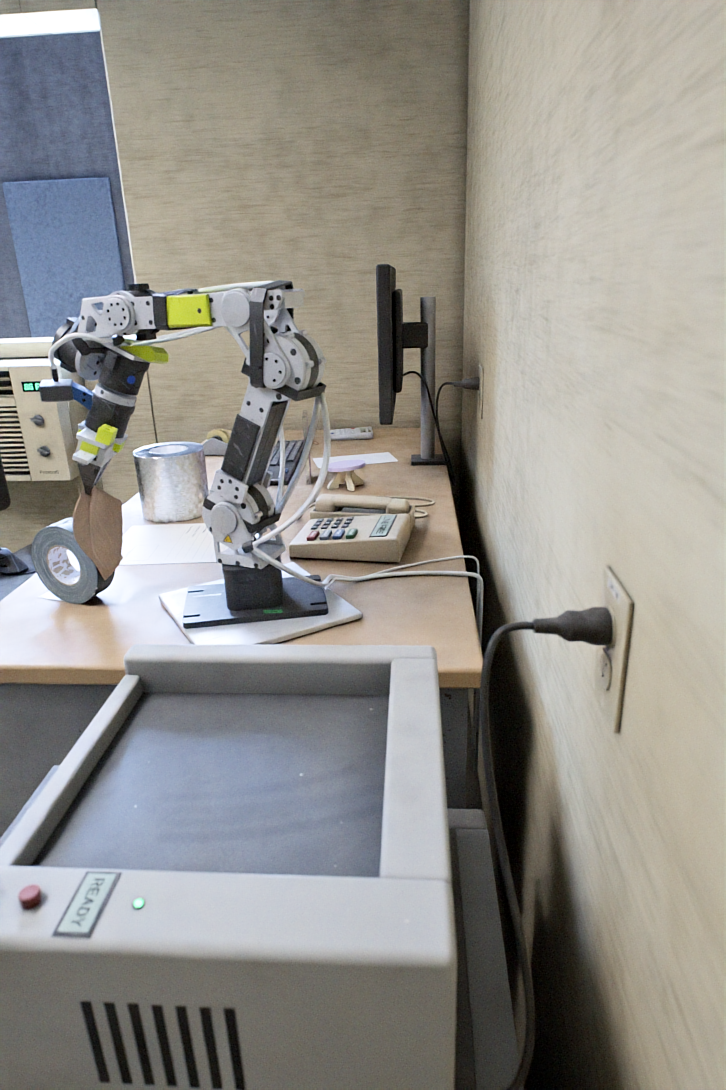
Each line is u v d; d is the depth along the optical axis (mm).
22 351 2322
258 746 690
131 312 916
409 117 1999
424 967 421
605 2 575
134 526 1441
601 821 604
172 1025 456
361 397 2295
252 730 716
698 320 392
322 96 1997
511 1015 645
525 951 537
